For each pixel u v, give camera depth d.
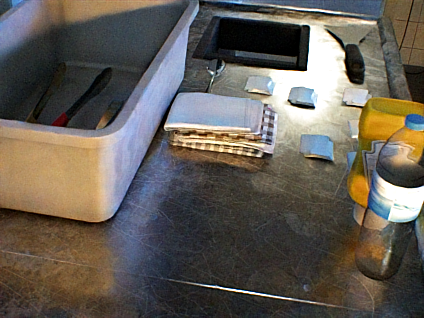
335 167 0.711
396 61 0.961
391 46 1.015
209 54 0.967
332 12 1.156
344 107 0.842
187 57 0.968
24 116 0.783
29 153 0.552
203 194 0.656
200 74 0.915
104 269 0.551
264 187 0.671
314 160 0.722
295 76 0.922
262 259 0.571
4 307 0.506
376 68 0.962
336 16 1.150
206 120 0.762
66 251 0.570
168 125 0.734
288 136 0.768
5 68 0.756
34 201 0.597
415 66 3.045
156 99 0.708
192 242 0.588
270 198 0.654
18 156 0.558
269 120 0.785
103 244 0.581
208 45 1.010
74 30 0.899
